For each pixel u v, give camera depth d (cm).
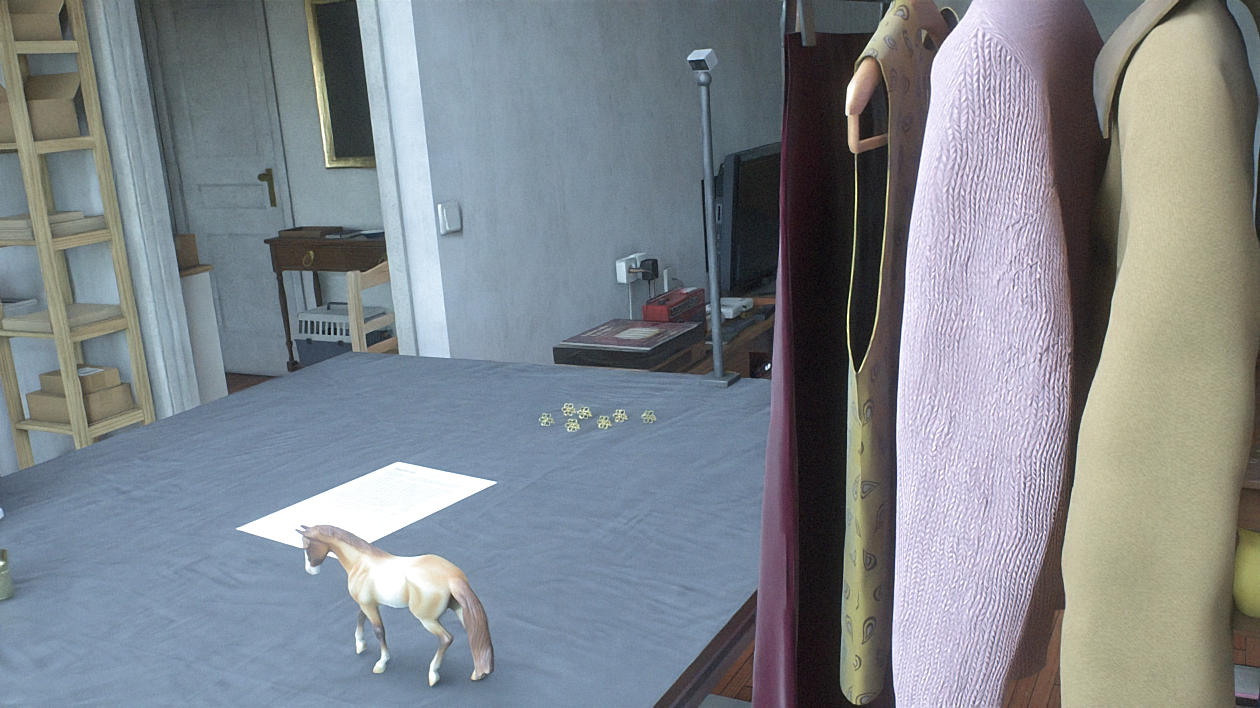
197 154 604.3
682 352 355.0
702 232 457.5
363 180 556.3
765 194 478.0
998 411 79.3
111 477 182.3
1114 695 75.1
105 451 196.2
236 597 135.5
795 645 90.3
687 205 443.9
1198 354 67.8
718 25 460.9
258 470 180.7
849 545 90.8
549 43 350.8
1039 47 80.4
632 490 160.9
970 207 78.3
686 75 437.2
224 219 605.7
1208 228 67.3
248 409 216.1
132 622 130.9
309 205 576.0
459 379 227.0
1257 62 597.4
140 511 166.2
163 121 606.4
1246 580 234.9
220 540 153.2
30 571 147.4
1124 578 72.7
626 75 395.1
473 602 107.9
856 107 82.9
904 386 82.6
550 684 111.3
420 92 297.6
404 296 314.6
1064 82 87.8
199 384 394.6
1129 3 617.9
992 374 79.2
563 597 129.6
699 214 454.1
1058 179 90.2
